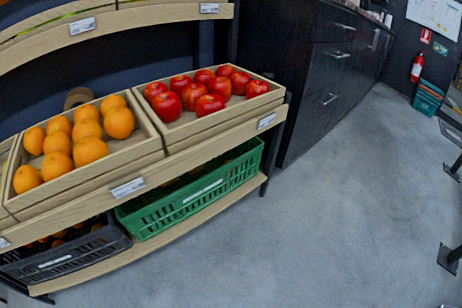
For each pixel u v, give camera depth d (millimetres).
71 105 503
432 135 1403
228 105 553
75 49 536
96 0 331
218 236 712
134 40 695
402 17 1777
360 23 789
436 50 1528
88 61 598
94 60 615
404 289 381
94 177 281
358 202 843
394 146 1239
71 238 430
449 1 1009
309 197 889
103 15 350
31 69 424
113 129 363
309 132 933
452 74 1417
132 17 405
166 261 592
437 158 1095
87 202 262
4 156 256
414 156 1133
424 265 435
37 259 223
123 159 304
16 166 221
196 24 818
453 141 1305
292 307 453
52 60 482
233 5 585
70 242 304
